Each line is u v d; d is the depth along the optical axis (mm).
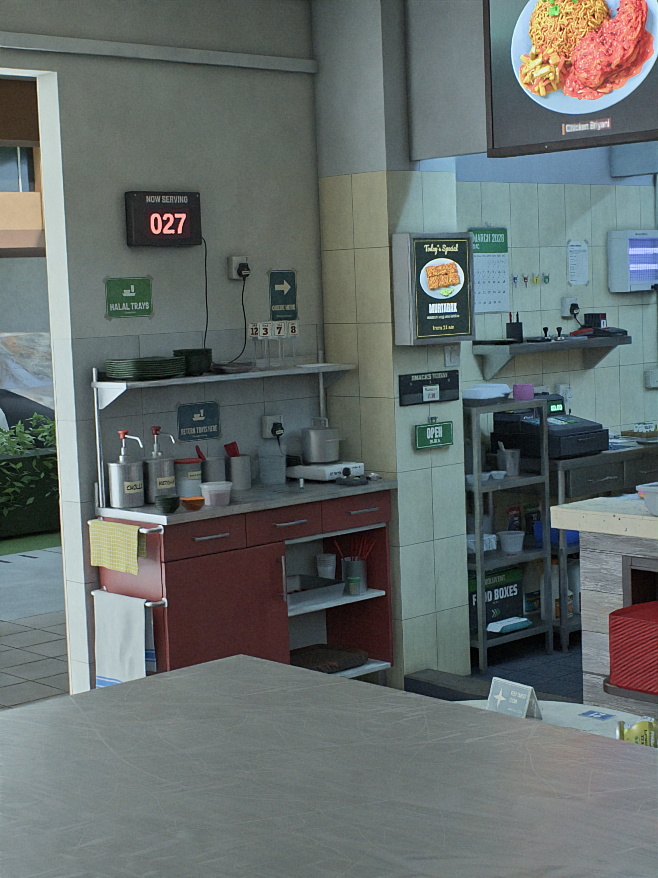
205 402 6163
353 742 466
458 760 445
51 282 5791
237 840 387
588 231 7733
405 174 6292
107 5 5775
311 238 6502
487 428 7292
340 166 6407
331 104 6412
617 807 400
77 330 5748
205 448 6174
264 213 6325
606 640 5633
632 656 5280
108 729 490
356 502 6167
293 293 6448
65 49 5626
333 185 6447
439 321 6325
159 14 5934
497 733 470
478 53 5986
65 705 521
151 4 5907
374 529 6359
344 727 482
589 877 354
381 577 6355
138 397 5945
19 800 424
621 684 5325
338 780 431
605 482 7108
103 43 5734
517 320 7235
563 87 5519
